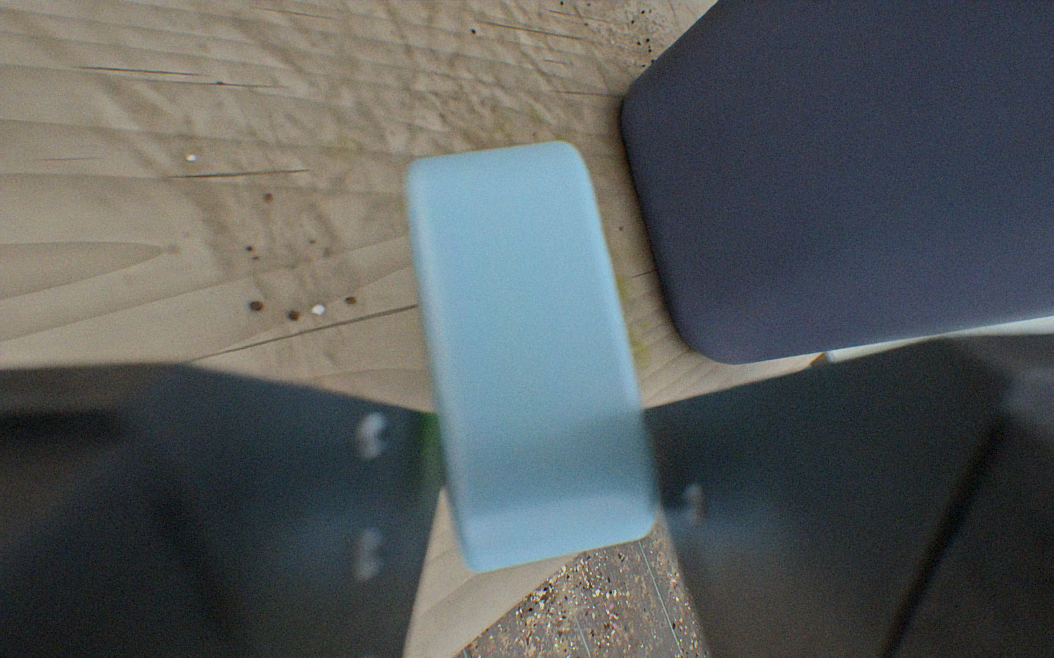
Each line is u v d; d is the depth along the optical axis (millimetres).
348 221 228
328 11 250
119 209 177
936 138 202
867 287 233
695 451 76
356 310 219
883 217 220
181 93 199
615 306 100
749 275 278
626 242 346
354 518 57
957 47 193
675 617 1450
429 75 278
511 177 105
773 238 264
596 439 93
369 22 263
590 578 1308
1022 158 182
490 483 90
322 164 227
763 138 262
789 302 264
